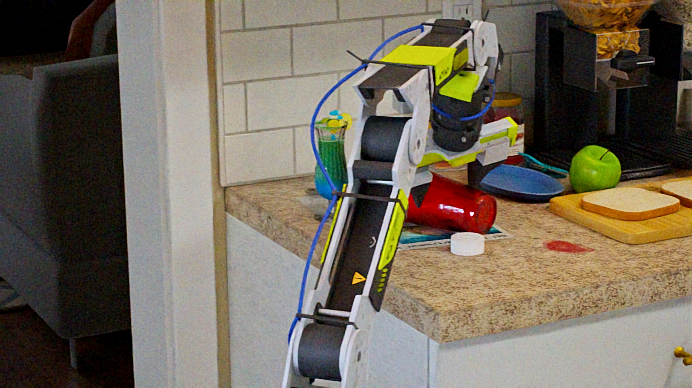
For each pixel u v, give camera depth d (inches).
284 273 89.04
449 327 74.12
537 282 77.67
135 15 93.56
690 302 80.75
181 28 91.27
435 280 78.14
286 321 89.65
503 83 102.15
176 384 96.48
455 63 75.33
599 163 91.04
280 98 95.40
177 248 94.30
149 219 96.01
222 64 93.26
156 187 94.15
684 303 80.59
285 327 89.89
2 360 169.11
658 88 103.85
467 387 75.80
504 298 75.48
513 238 84.66
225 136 94.44
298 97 95.92
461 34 78.36
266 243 90.77
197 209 94.30
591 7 94.37
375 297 68.18
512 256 81.68
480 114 80.97
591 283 77.45
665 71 99.27
